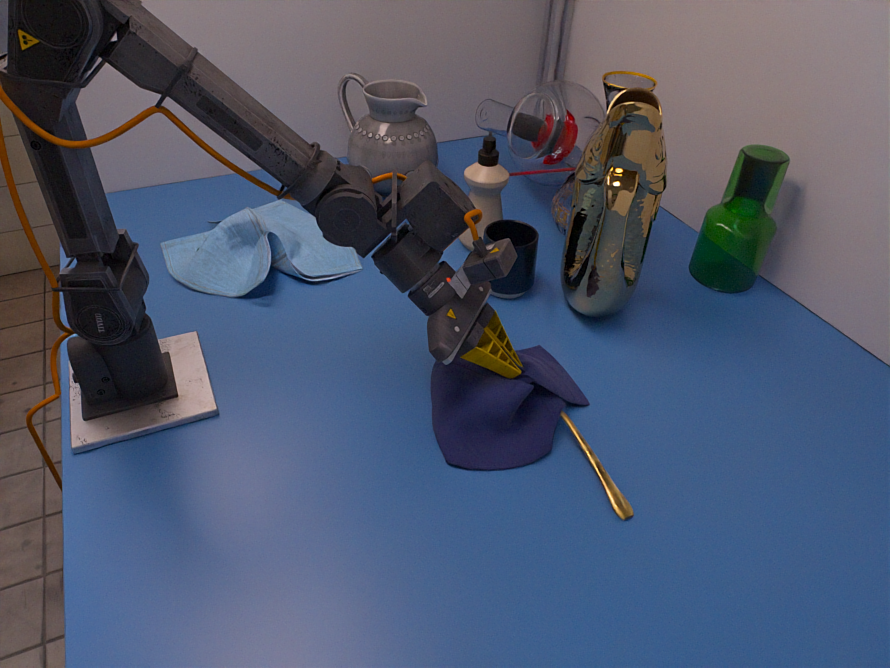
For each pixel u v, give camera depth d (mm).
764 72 908
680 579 595
